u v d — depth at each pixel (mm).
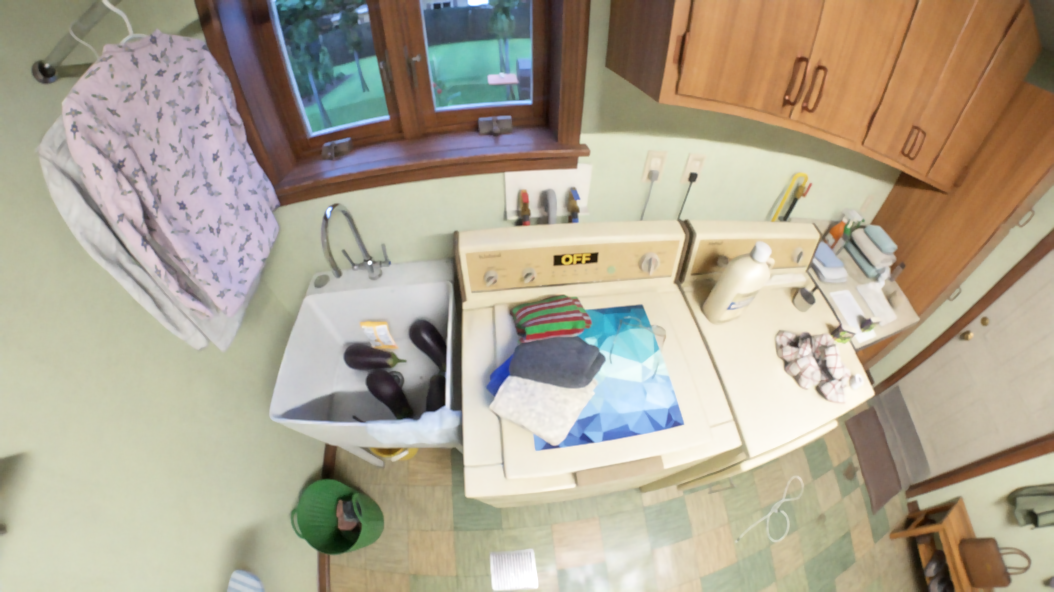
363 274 1089
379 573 1074
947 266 619
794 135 783
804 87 367
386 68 744
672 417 681
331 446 1444
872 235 945
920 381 1022
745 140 820
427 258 1129
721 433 661
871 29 243
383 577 1063
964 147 354
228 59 464
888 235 994
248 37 501
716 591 935
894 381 1220
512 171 880
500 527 1256
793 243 907
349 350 1122
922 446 893
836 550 864
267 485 895
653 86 470
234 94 540
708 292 947
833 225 1104
